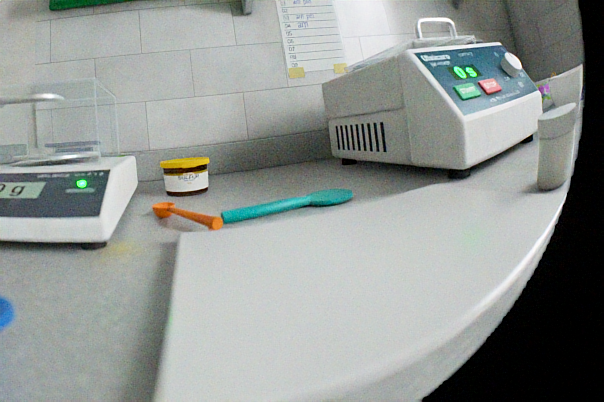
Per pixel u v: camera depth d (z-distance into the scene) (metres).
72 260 0.201
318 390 0.053
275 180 0.459
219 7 0.677
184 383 0.067
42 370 0.078
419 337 0.057
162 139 0.623
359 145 0.419
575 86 0.170
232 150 0.613
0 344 0.090
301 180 0.425
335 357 0.066
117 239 0.251
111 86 0.643
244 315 0.105
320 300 0.104
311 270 0.134
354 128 0.433
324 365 0.063
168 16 0.672
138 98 0.638
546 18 0.501
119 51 0.657
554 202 0.064
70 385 0.072
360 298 0.096
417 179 0.286
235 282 0.136
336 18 0.675
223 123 0.630
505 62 0.269
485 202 0.137
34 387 0.066
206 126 0.629
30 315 0.120
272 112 0.635
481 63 0.285
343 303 0.097
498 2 0.704
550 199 0.073
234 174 0.581
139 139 0.623
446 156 0.245
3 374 0.070
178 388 0.064
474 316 0.050
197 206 0.355
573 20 0.325
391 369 0.051
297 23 0.671
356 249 0.145
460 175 0.236
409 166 0.360
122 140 0.622
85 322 0.119
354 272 0.120
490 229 0.101
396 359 0.053
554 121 0.103
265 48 0.661
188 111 0.634
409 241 0.133
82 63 0.651
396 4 0.687
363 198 0.271
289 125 0.630
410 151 0.309
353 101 0.433
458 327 0.051
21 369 0.076
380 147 0.367
